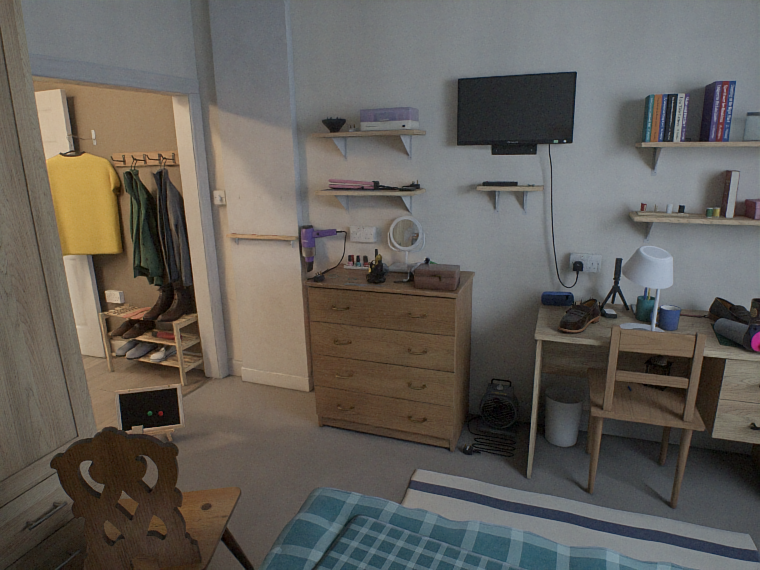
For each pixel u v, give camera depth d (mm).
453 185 2602
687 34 2071
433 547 1167
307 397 3126
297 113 2811
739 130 2092
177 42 2808
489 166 2512
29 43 2017
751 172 2115
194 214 3127
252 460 2486
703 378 2108
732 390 1866
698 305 2327
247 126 2880
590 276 2472
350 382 2605
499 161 2488
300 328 3109
